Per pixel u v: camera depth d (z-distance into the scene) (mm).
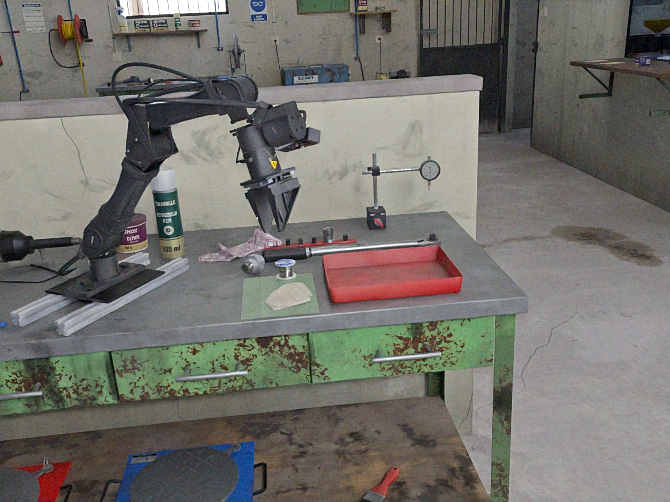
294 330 1418
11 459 2081
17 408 1436
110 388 1443
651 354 2874
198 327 1394
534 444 2329
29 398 1431
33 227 1993
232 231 2004
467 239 1822
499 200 5248
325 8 7512
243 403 2262
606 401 2556
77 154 1936
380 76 6414
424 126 2008
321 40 7635
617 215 4724
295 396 2273
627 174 5226
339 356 1472
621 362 2823
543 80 6662
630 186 5196
